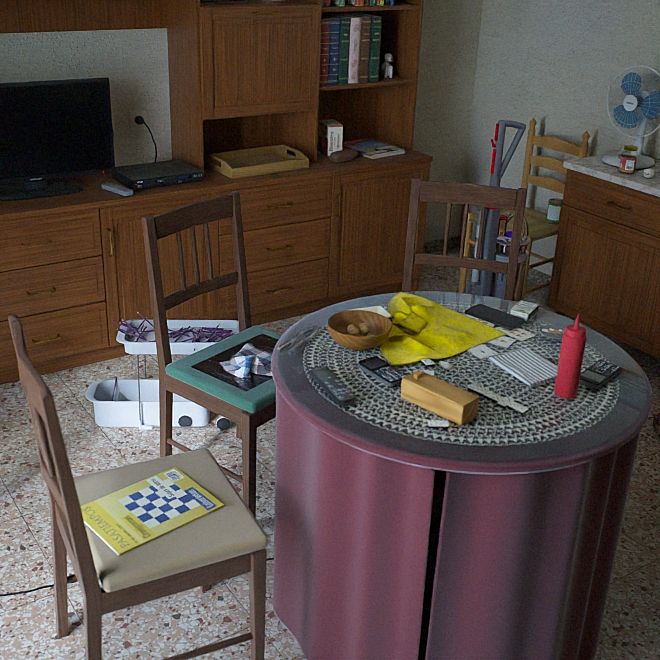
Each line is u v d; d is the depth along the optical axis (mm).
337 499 2043
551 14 4384
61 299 3545
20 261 3395
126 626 2411
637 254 3737
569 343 2050
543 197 4674
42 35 3572
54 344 3600
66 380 3648
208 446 3238
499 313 2521
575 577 2113
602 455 1926
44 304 3513
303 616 2298
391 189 4291
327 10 3912
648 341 3787
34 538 2732
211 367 2788
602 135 4276
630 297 3813
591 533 2073
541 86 4531
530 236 4173
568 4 4286
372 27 4109
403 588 2044
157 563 1945
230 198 2910
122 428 3328
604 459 1989
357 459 1976
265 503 2938
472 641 2079
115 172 3733
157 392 3468
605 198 3809
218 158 3906
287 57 3863
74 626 2404
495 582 1999
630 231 3740
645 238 3684
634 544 2815
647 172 3721
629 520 2928
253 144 4281
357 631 2141
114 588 1901
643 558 2754
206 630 2409
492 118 4867
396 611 2084
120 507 2113
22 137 3445
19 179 3497
